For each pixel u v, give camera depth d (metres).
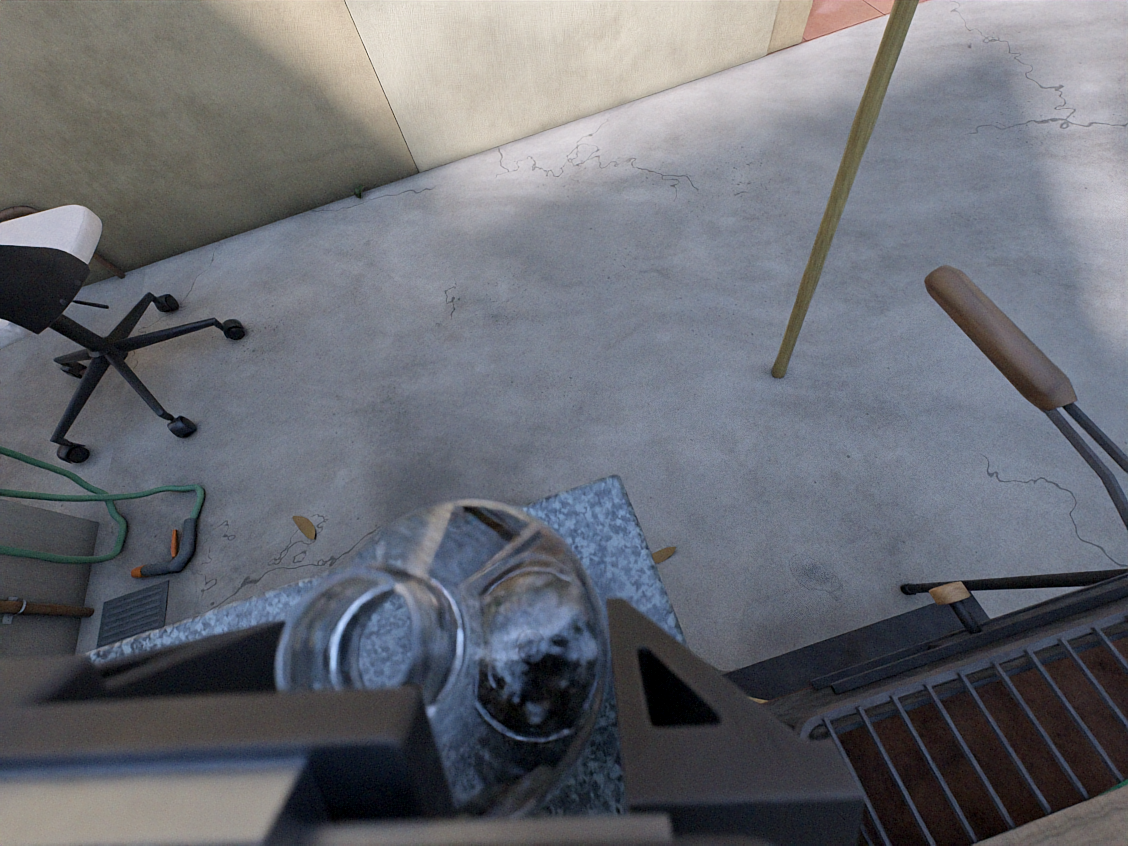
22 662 0.070
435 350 1.406
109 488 1.358
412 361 1.400
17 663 0.070
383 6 1.368
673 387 1.227
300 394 1.408
